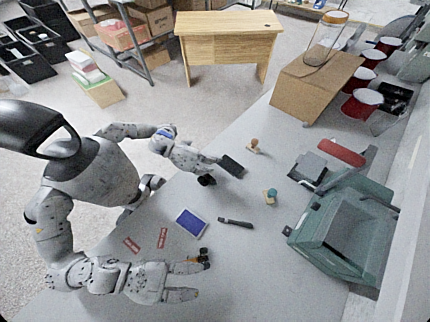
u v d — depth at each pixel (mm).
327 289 495
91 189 481
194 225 575
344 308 474
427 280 112
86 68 1888
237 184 675
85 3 2043
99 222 1428
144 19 2267
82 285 384
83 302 480
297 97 794
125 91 2397
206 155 513
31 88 2406
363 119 863
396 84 1037
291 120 871
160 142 474
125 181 607
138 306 473
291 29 3546
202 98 2317
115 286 358
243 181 682
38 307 475
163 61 2764
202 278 507
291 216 607
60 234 432
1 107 310
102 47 3079
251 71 2689
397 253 128
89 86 1977
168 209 619
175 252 543
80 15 2275
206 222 583
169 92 2388
